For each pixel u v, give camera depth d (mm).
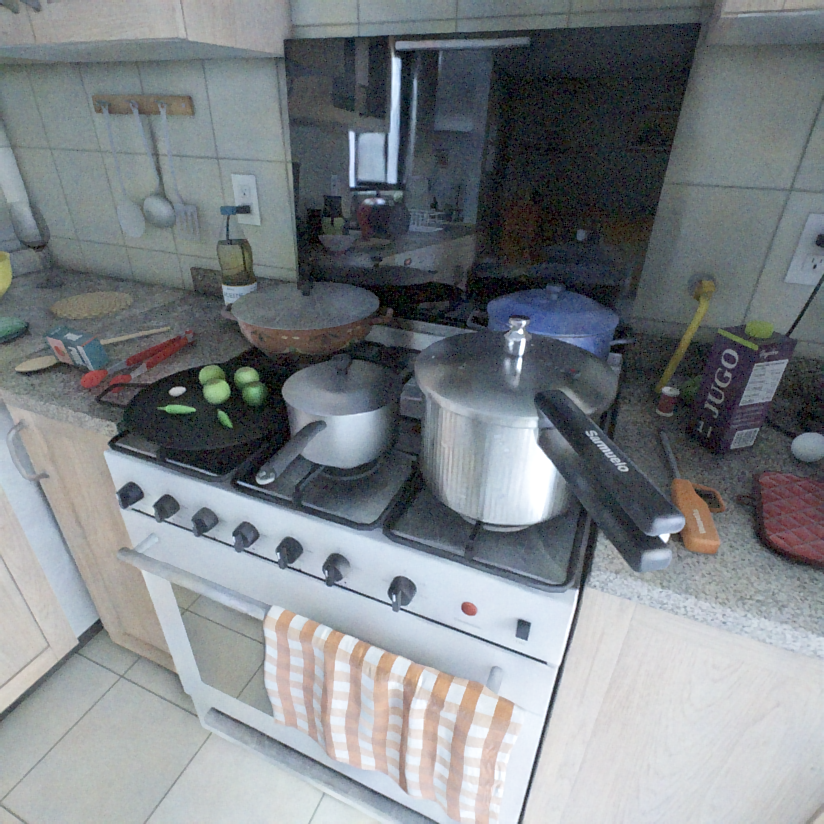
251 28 949
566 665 730
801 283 902
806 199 851
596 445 453
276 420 834
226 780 1204
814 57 772
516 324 594
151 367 1026
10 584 1195
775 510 673
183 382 945
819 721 613
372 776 981
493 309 856
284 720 866
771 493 703
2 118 1480
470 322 877
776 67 793
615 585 599
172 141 1288
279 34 1018
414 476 764
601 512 434
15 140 1500
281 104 1132
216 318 1293
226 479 757
